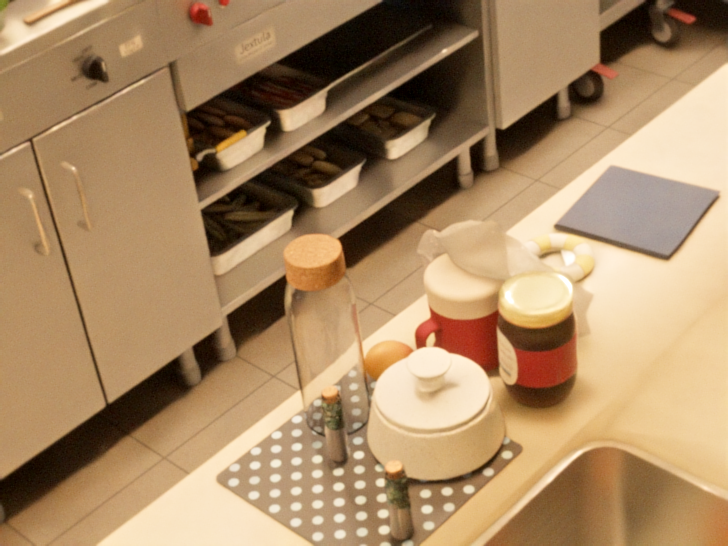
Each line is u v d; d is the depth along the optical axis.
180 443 2.712
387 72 2.992
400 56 3.047
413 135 3.168
